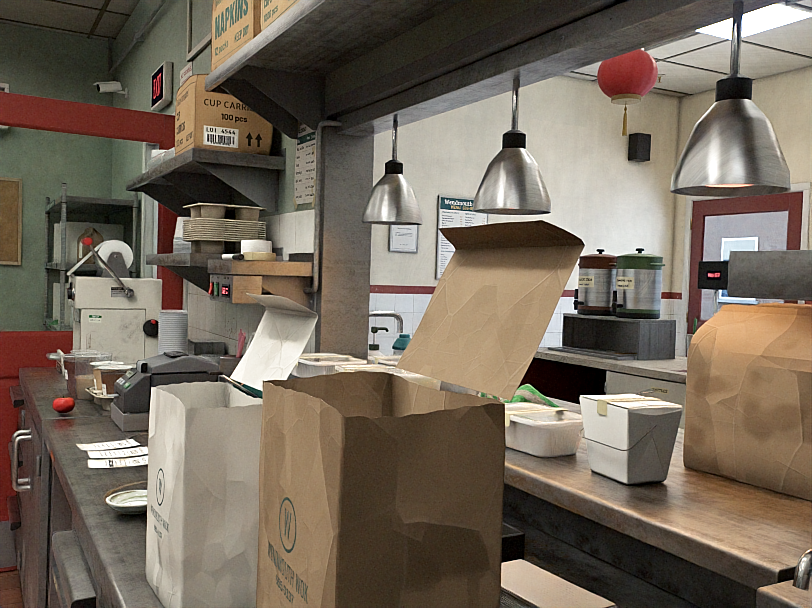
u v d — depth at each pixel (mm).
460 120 5796
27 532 2616
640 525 939
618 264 4024
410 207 1982
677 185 1116
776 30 5024
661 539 910
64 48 5590
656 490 1057
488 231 897
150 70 4522
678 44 5363
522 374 759
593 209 6454
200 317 3467
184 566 933
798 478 1041
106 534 1266
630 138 6587
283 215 2545
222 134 2464
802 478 1037
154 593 1042
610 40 1306
